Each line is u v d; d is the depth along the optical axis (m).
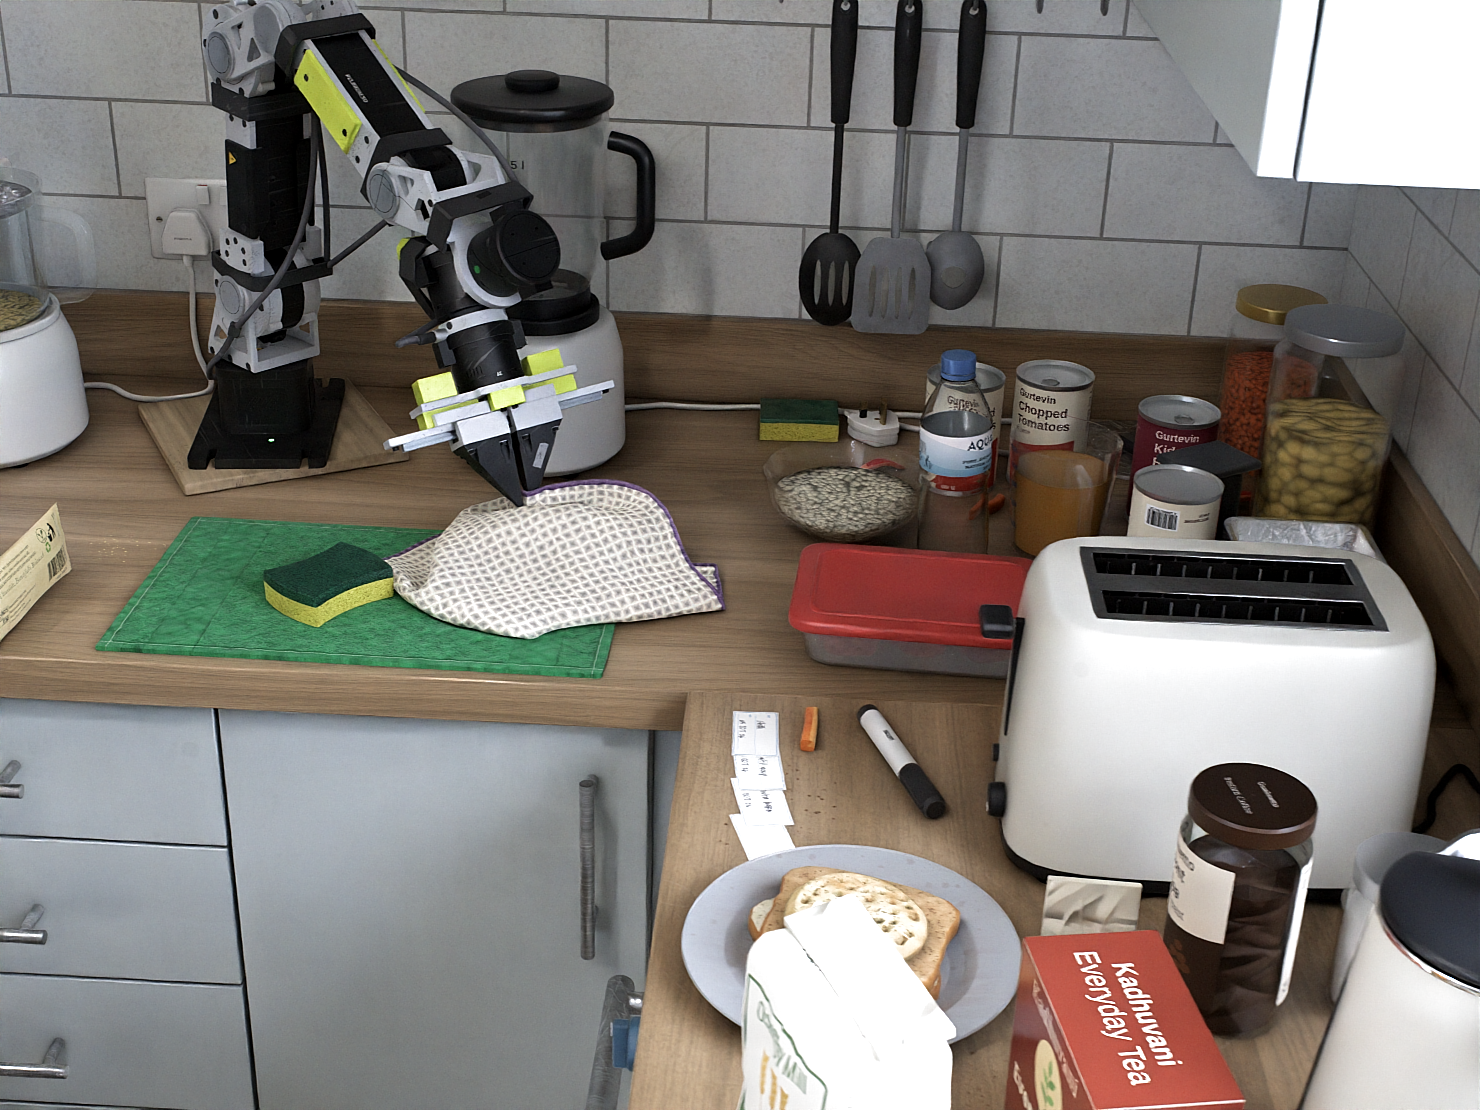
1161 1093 0.940
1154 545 1.327
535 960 1.657
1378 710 1.217
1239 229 1.958
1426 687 1.224
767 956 0.933
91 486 1.815
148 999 1.695
